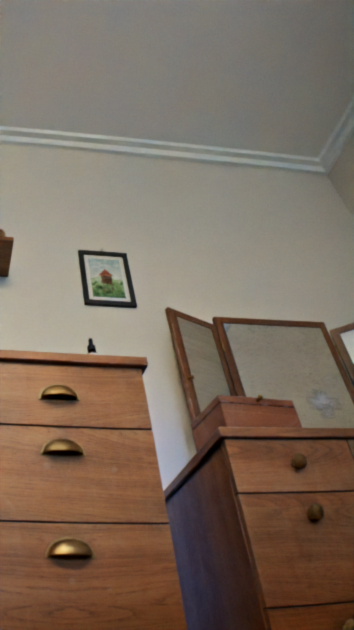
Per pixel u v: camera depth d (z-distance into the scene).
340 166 2.798
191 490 1.412
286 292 2.275
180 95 2.658
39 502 1.090
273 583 1.047
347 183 2.735
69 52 2.504
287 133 2.808
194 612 1.317
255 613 1.048
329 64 2.517
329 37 2.419
